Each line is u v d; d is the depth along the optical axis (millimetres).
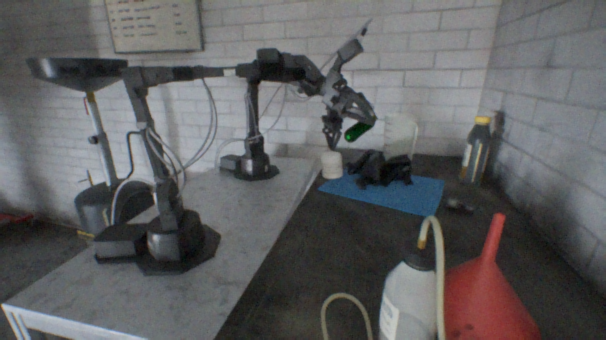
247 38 1352
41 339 585
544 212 647
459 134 1202
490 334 366
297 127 1425
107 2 1516
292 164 1329
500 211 741
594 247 496
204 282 587
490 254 388
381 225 681
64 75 1154
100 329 484
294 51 1303
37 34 1767
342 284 494
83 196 1422
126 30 1537
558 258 554
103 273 618
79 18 1624
